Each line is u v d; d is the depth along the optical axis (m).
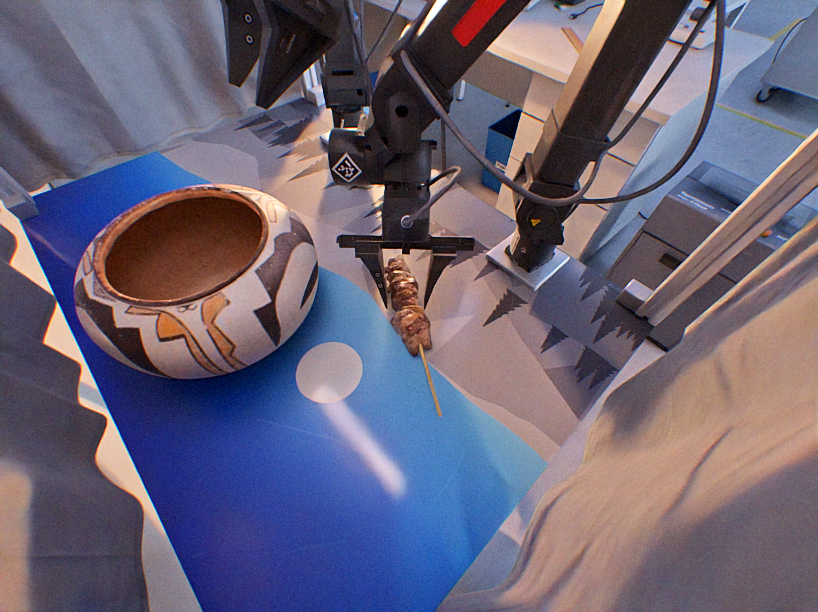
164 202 0.390
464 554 0.321
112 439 0.730
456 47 0.291
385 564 0.316
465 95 2.524
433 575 0.312
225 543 0.322
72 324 0.449
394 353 0.436
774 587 0.088
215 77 0.678
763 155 2.167
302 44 0.279
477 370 0.426
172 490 0.345
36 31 0.496
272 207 0.393
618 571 0.156
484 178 1.892
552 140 0.356
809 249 0.280
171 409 0.390
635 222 1.789
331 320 0.462
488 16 0.273
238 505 0.339
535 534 0.300
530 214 0.410
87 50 0.534
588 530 0.206
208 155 0.666
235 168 0.644
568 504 0.272
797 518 0.092
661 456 0.217
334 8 0.242
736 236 0.348
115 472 0.664
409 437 0.379
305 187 0.618
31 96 0.530
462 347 0.443
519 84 1.799
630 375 1.304
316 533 0.328
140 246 0.432
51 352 0.380
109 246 0.352
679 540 0.129
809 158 0.278
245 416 0.388
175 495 0.343
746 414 0.181
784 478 0.108
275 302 0.341
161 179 0.621
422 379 0.418
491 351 0.441
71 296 0.474
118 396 0.397
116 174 0.626
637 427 0.286
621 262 1.291
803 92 2.360
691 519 0.130
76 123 0.592
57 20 0.495
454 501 0.345
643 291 0.467
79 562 0.251
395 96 0.316
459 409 0.398
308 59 0.280
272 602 0.299
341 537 0.326
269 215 0.381
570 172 0.378
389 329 0.456
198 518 0.332
